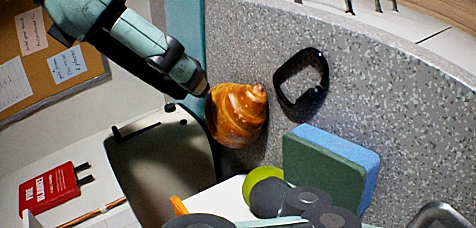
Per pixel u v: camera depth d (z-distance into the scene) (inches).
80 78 36.11
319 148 8.33
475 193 4.45
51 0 6.43
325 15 7.96
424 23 17.68
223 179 20.33
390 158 7.11
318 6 17.25
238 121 11.51
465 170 4.70
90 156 38.21
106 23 7.26
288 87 10.16
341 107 8.24
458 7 21.70
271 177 5.42
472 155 4.42
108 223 27.85
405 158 6.58
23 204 27.31
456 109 4.61
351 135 8.29
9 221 26.12
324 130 9.35
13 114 30.46
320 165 8.40
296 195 4.60
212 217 2.95
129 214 29.13
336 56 7.59
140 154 16.03
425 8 26.80
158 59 8.25
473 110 4.14
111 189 32.82
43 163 36.64
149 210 17.12
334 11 16.08
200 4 12.82
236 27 11.38
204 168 18.38
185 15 14.72
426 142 5.76
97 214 29.29
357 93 7.45
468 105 4.25
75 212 29.22
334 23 7.12
